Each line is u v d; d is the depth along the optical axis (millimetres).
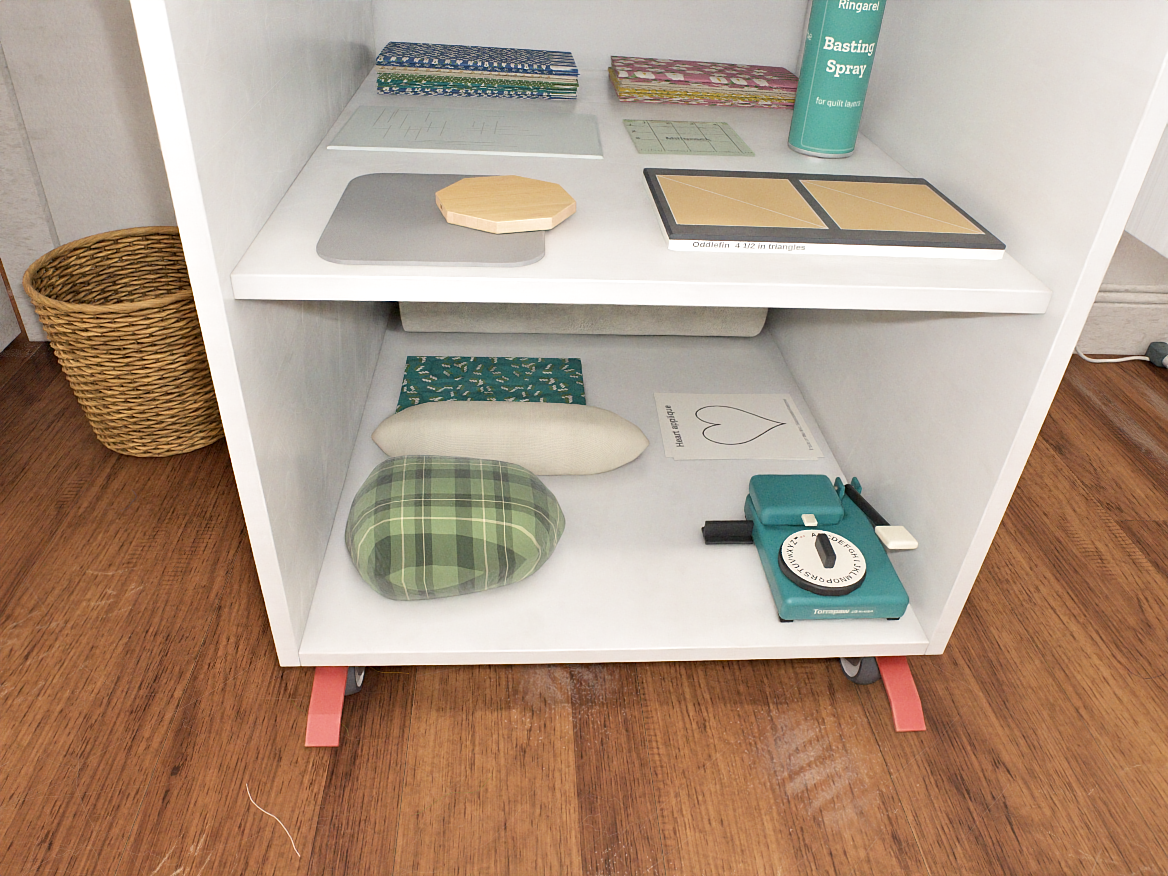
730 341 1214
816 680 865
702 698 840
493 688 838
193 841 690
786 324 1169
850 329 944
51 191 1236
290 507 688
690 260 590
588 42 1091
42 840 681
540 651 728
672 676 861
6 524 994
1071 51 558
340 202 642
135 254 1167
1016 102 623
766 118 938
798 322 1119
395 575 726
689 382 1113
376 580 736
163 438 1097
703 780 764
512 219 601
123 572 940
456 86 946
